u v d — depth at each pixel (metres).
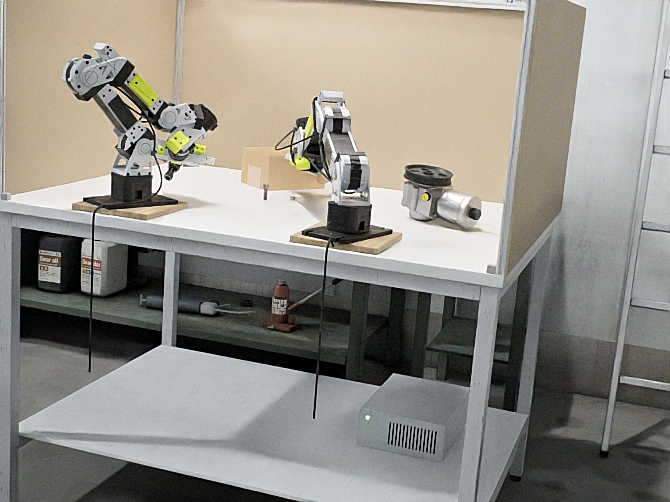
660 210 3.860
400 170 3.229
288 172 3.068
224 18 3.336
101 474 3.066
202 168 3.383
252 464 2.676
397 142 3.216
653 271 3.909
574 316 4.039
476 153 3.139
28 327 4.391
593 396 4.070
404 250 2.367
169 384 3.204
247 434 2.866
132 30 3.121
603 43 3.817
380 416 2.812
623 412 3.924
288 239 2.389
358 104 3.236
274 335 3.886
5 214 2.607
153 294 4.119
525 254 2.479
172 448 2.736
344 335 3.954
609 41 3.809
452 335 3.815
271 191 3.037
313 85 3.275
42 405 3.555
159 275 4.614
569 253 4.000
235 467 2.651
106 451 2.687
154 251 4.404
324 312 4.247
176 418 2.940
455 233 2.615
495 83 3.081
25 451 3.182
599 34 3.816
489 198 3.150
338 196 2.361
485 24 3.059
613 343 4.005
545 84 2.339
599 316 4.007
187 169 3.337
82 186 2.876
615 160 3.880
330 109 2.557
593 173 3.915
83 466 3.110
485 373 2.255
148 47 3.227
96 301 4.152
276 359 4.225
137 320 3.950
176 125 2.592
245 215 2.638
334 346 3.809
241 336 3.843
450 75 3.122
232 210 2.692
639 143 3.840
